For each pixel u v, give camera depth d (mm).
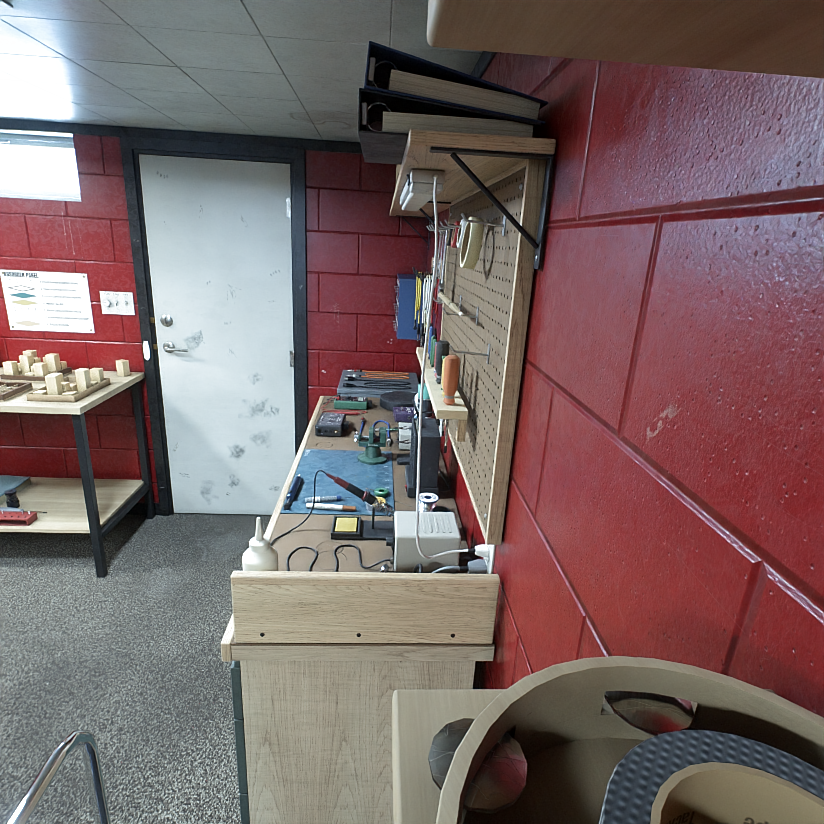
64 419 2903
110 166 2527
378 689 1002
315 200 2622
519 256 794
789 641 295
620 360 512
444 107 741
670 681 253
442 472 1694
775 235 315
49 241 2617
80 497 2765
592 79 605
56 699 1864
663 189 443
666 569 420
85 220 2596
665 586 421
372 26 1164
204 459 3020
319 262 2716
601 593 537
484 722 218
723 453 356
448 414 1088
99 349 2795
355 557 1214
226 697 1910
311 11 1105
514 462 889
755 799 202
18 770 1616
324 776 1064
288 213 2632
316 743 1036
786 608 298
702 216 388
